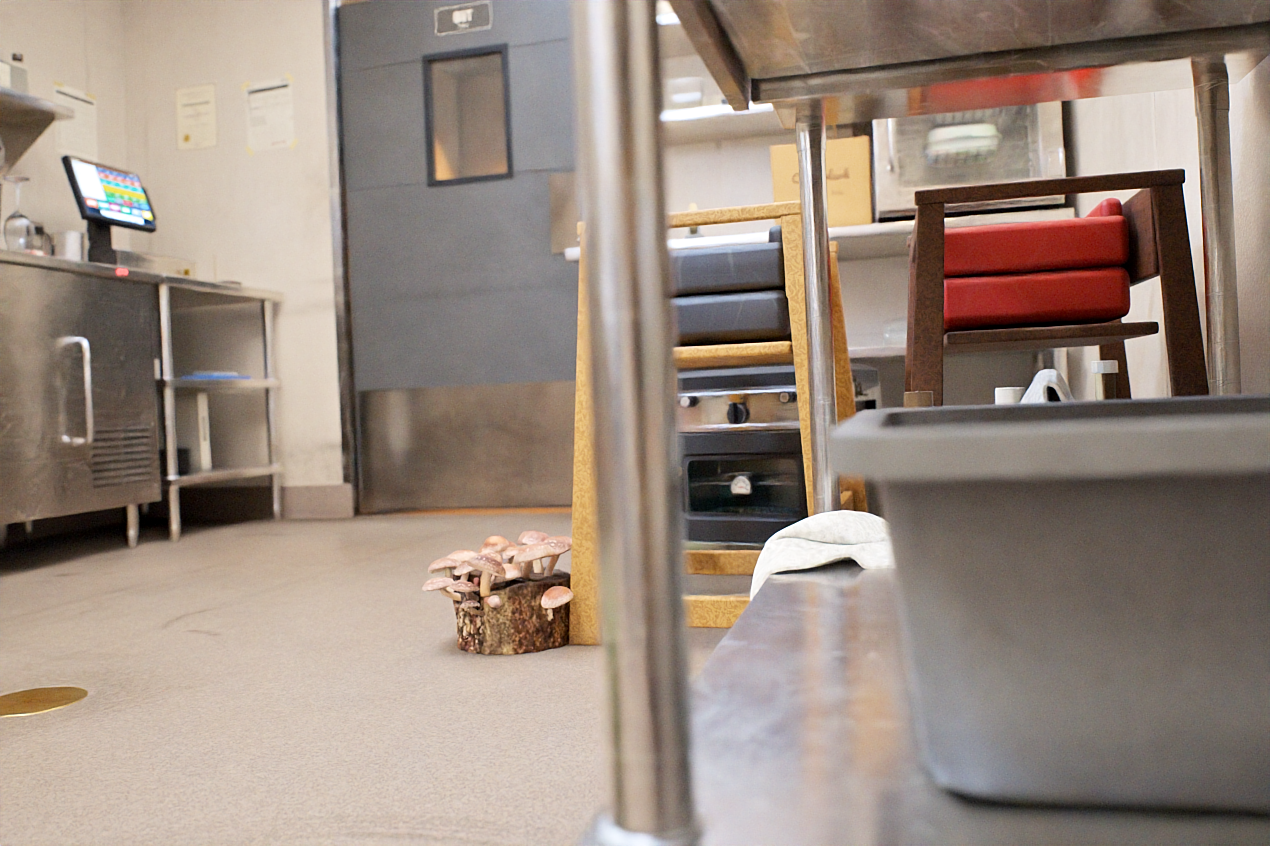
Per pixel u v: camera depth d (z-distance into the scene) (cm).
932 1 80.8
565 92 382.6
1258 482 41.8
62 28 397.0
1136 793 44.9
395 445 403.8
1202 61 133.3
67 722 140.9
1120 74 138.0
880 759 53.8
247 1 412.8
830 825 45.9
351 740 128.9
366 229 405.0
